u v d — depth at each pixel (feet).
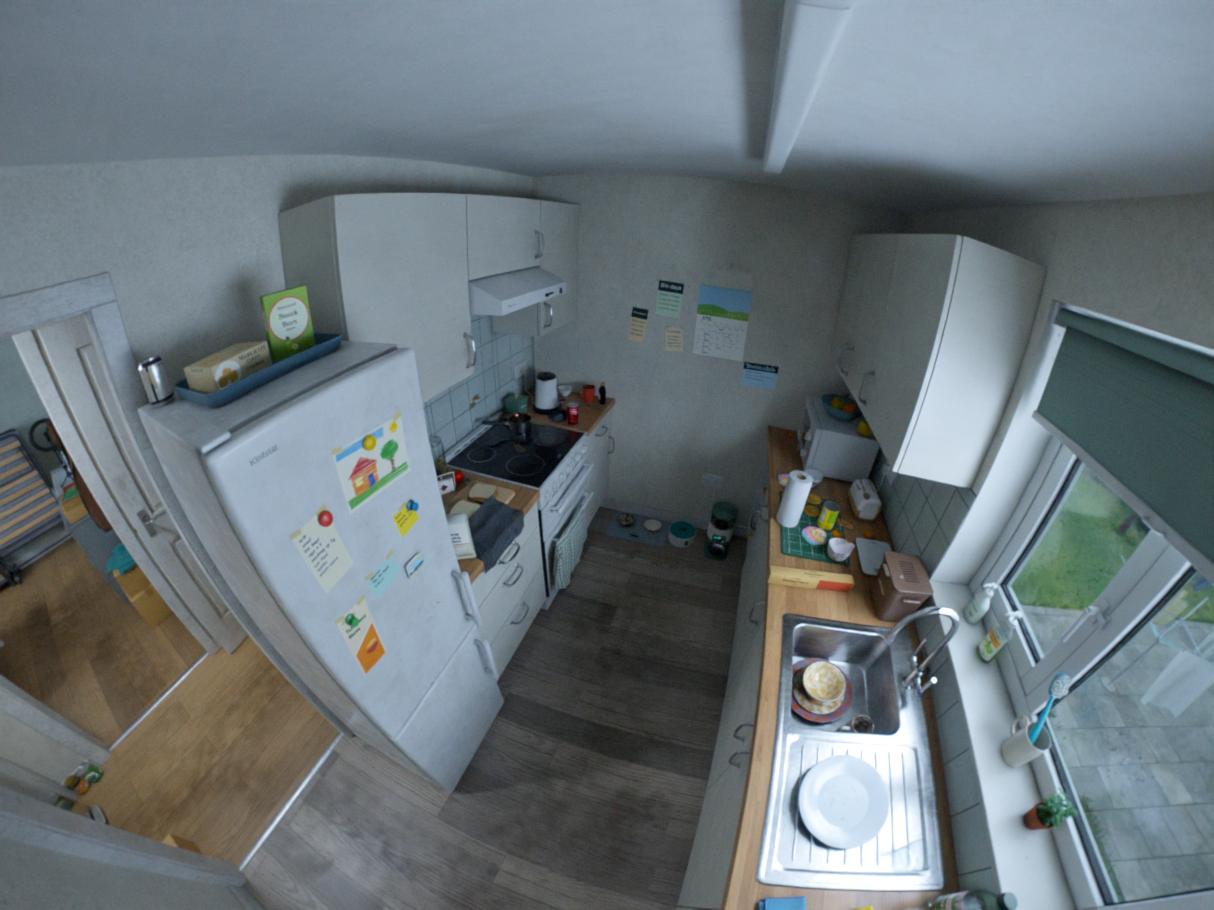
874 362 4.537
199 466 1.523
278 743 4.151
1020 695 2.165
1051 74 0.697
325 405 2.171
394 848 3.342
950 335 2.813
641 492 9.937
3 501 3.932
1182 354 0.983
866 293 5.034
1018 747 1.734
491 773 4.646
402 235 3.475
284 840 2.926
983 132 1.445
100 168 1.157
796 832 2.072
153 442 1.952
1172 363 1.056
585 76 2.008
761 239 6.550
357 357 2.658
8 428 4.262
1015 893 1.000
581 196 7.101
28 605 3.921
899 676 3.206
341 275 2.924
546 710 5.702
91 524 4.308
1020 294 2.370
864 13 0.861
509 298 4.916
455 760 4.247
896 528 5.012
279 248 2.966
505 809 4.180
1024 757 1.662
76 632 4.053
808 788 2.354
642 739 5.333
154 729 3.398
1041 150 1.286
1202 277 0.803
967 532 3.375
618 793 4.539
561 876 3.402
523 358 8.626
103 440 3.000
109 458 3.108
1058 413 2.209
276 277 3.044
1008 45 0.682
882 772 2.383
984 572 3.353
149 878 1.285
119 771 2.588
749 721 3.527
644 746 5.227
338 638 2.430
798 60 1.148
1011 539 3.034
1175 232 0.914
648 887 3.304
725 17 1.145
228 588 2.907
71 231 1.127
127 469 3.403
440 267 4.170
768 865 1.866
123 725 3.174
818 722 3.383
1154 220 1.034
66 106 0.593
